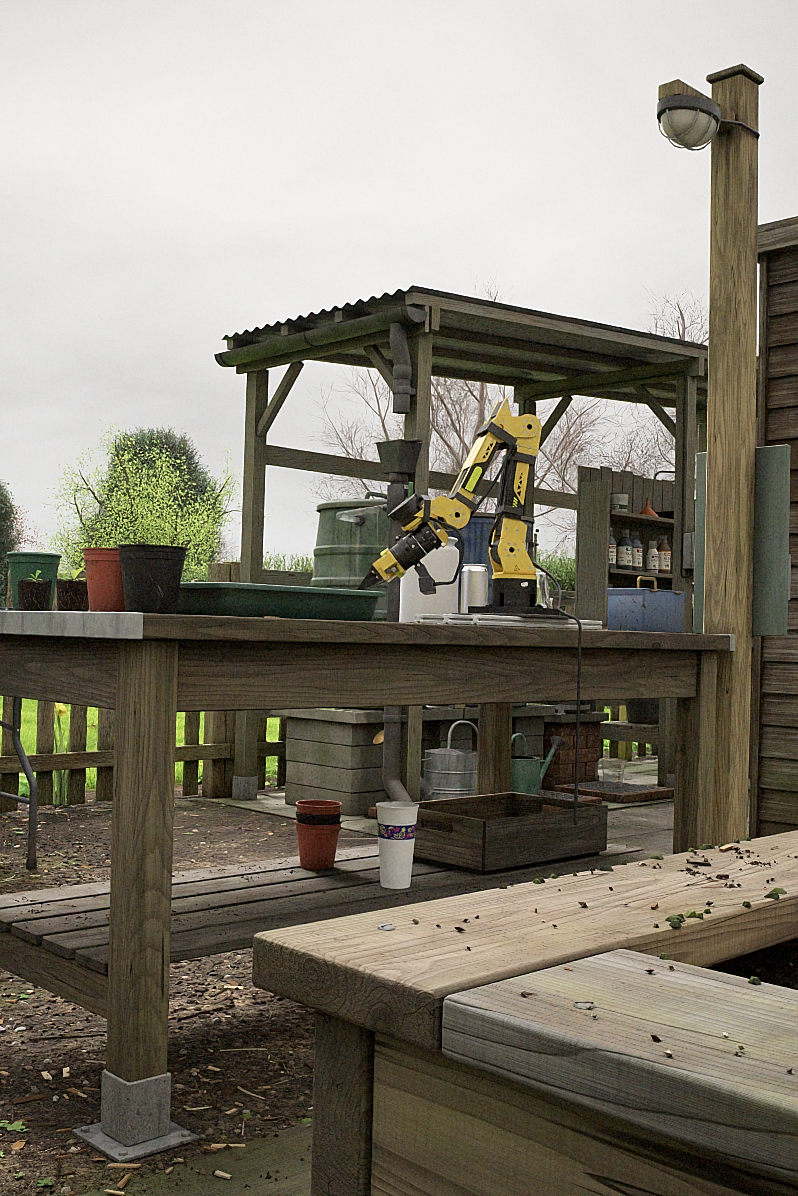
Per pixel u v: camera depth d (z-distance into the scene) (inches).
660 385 287.61
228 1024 94.68
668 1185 18.20
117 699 73.21
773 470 118.05
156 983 72.29
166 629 71.66
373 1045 23.07
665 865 32.41
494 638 91.72
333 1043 23.47
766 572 118.21
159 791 72.47
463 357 240.30
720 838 116.74
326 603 83.37
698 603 123.58
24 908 87.19
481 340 222.88
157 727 72.38
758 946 27.73
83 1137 71.88
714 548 118.44
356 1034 23.01
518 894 28.29
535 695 97.33
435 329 190.45
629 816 213.34
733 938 26.95
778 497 117.57
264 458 222.27
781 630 116.84
